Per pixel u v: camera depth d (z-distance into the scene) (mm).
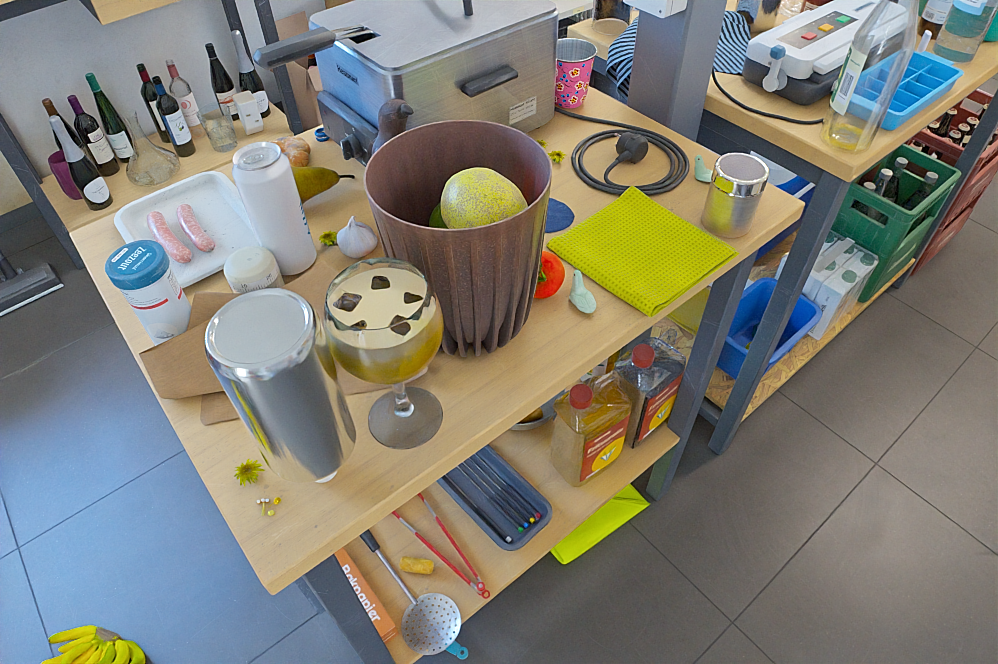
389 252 634
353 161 1003
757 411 1751
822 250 1703
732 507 1568
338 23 888
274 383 467
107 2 1782
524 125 1003
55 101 2198
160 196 930
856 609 1396
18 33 2008
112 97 2316
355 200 937
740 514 1555
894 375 1820
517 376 721
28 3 1656
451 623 1107
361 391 709
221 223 905
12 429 1751
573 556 1474
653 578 1458
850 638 1356
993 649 1325
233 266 758
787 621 1385
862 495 1578
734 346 1544
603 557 1493
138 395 1824
